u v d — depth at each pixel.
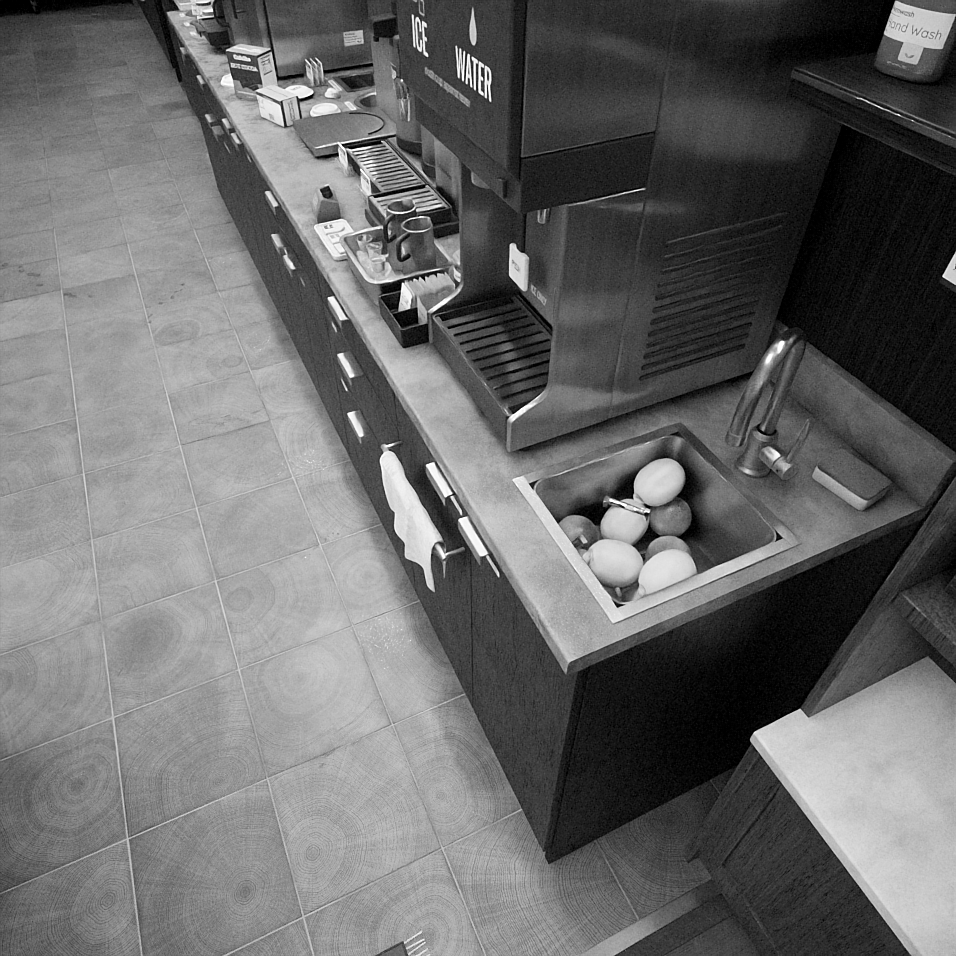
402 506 1.484
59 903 1.558
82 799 1.710
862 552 1.151
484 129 0.878
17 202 3.891
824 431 1.260
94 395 2.753
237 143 2.291
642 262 1.045
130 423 2.640
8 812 1.690
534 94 0.809
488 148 0.884
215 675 1.933
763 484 1.173
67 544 2.248
